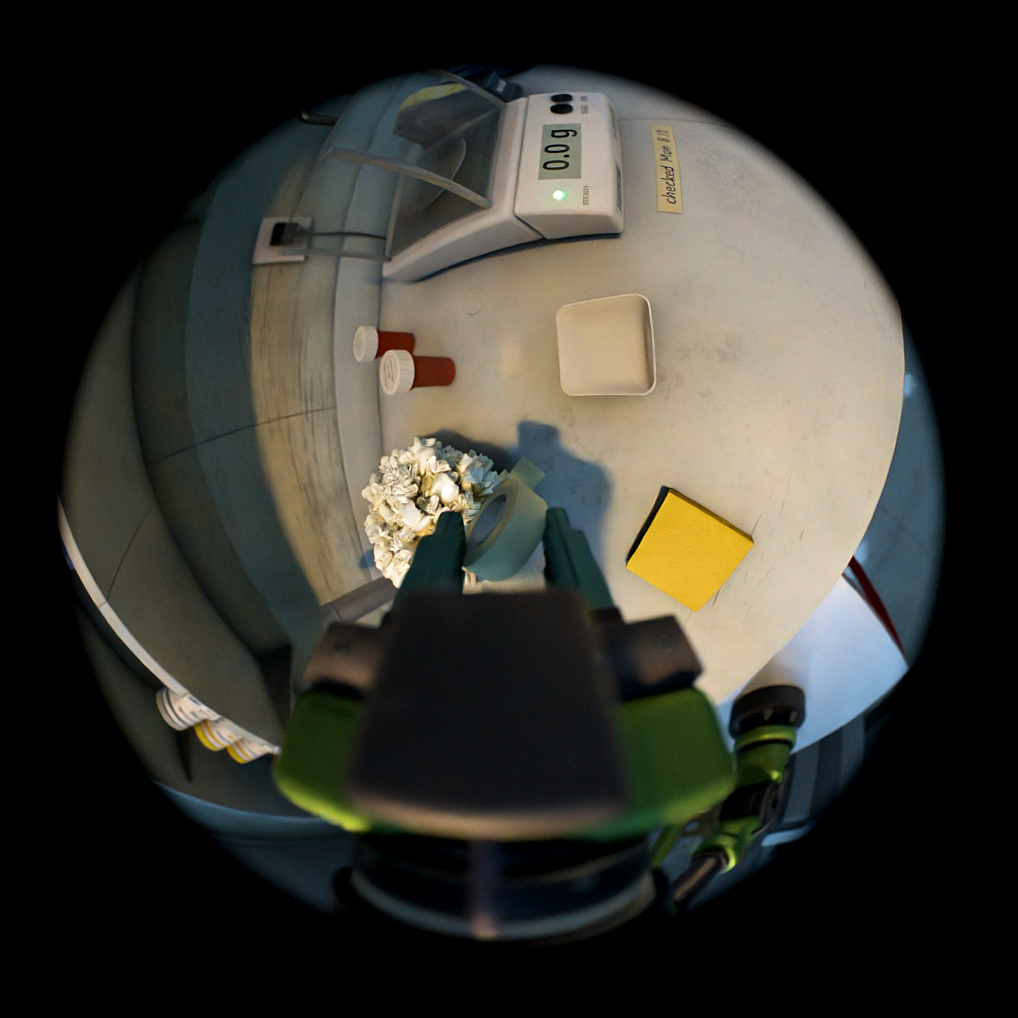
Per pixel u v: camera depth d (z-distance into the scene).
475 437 0.278
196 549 0.213
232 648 0.242
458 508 0.210
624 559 0.208
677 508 0.156
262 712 0.211
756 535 0.126
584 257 0.134
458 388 0.269
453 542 0.107
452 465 0.224
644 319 0.128
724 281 0.083
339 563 0.463
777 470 0.106
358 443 0.403
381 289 0.303
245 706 0.176
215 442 0.211
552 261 0.150
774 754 0.115
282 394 0.274
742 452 0.121
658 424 0.156
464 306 0.222
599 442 0.191
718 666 0.164
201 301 0.101
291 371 0.270
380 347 0.351
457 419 0.287
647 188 0.071
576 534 0.105
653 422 0.158
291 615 0.393
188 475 0.184
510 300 0.189
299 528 0.372
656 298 0.120
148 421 0.102
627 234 0.105
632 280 0.123
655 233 0.093
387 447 0.431
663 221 0.084
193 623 0.157
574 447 0.207
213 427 0.201
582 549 0.097
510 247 0.164
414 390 0.324
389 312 0.308
